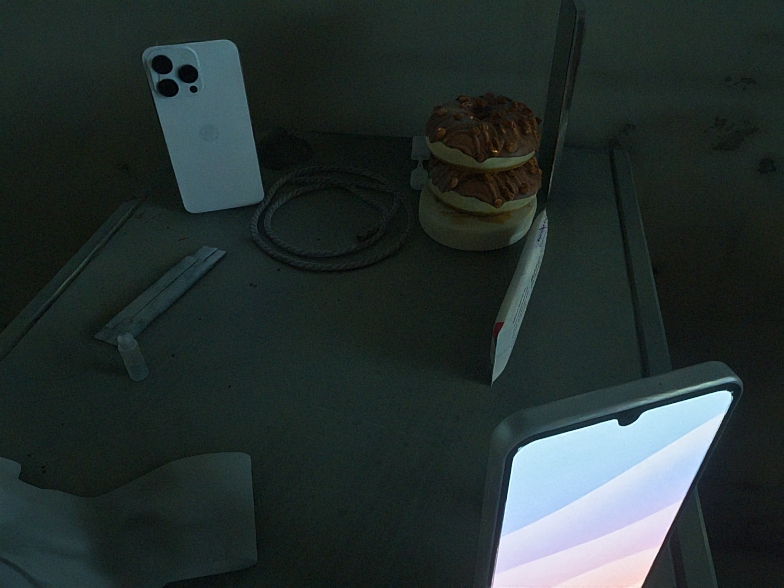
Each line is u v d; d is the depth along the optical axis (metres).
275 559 0.320
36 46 0.702
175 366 0.423
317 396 0.400
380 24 0.619
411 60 0.636
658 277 0.748
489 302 0.463
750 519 1.008
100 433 0.382
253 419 0.387
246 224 0.549
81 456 0.370
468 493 0.345
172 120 0.504
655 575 0.309
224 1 0.632
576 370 0.411
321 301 0.469
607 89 0.620
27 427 0.388
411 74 0.645
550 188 0.545
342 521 0.334
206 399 0.400
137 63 0.693
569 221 0.539
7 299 0.992
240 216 0.559
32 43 0.701
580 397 0.178
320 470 0.358
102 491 0.352
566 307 0.457
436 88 0.650
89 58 0.700
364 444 0.371
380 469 0.358
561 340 0.432
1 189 0.847
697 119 0.623
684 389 0.179
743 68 0.586
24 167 0.816
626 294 0.466
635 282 0.476
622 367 0.412
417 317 0.453
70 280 0.498
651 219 0.701
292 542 0.326
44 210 0.857
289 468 0.360
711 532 1.048
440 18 0.605
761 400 0.843
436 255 0.508
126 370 0.421
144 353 0.433
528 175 0.502
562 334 0.436
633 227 0.530
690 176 0.661
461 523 0.332
